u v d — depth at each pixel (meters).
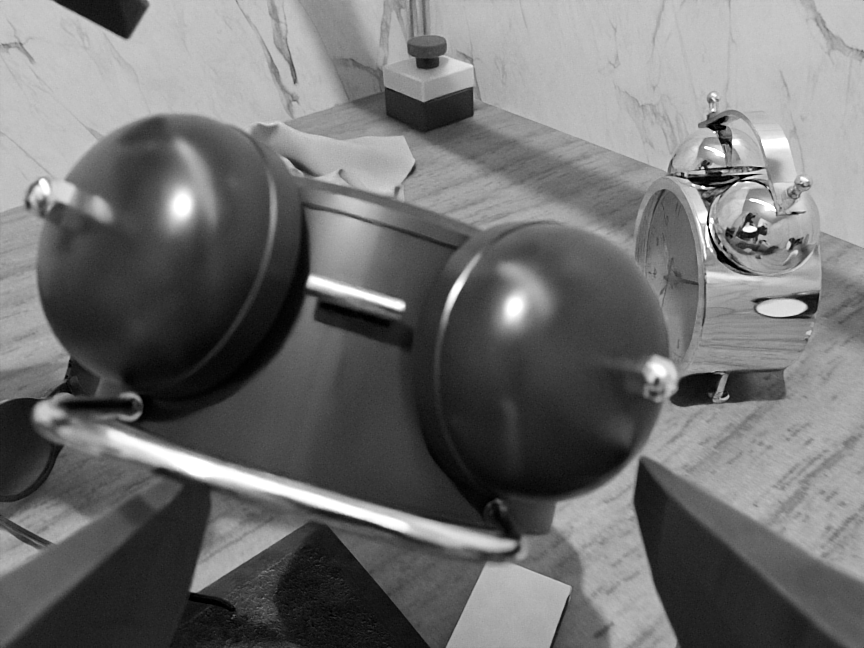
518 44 0.696
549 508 0.151
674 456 0.361
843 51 0.466
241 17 0.667
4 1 0.541
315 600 0.301
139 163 0.110
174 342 0.110
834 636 0.073
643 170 0.624
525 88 0.714
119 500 0.352
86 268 0.109
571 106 0.676
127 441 0.078
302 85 0.743
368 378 0.122
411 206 0.128
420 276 0.125
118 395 0.136
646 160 0.633
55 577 0.084
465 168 0.641
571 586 0.291
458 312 0.112
